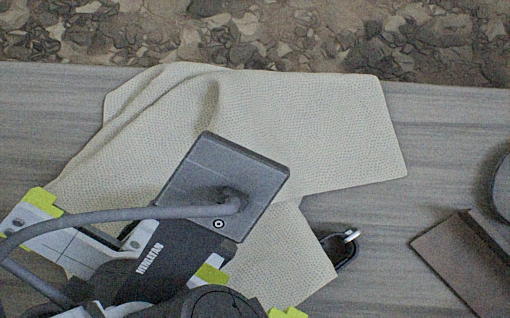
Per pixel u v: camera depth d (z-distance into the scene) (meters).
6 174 0.729
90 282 0.610
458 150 0.734
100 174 0.708
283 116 0.720
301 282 0.690
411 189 0.731
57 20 1.448
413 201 0.731
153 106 0.714
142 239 0.635
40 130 0.731
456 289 0.722
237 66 1.446
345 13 1.453
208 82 0.708
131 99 0.731
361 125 0.732
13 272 0.533
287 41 1.449
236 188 0.512
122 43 1.446
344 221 0.729
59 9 1.449
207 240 0.523
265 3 1.453
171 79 0.718
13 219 0.622
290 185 0.710
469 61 1.450
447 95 0.736
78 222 0.473
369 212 0.730
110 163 0.708
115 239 0.645
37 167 0.729
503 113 0.736
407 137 0.734
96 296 0.591
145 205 0.717
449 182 0.732
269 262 0.701
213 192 0.512
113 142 0.709
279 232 0.704
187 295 0.514
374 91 0.730
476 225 0.699
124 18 1.449
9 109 0.732
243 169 0.511
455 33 1.453
